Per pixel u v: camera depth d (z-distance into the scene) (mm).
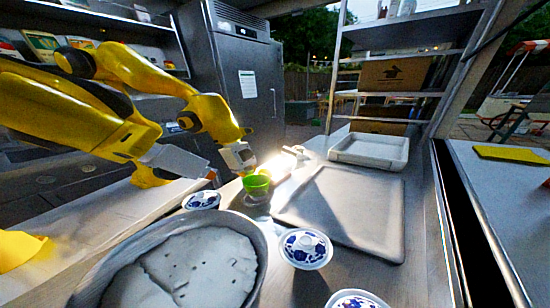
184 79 1740
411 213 488
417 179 655
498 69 6344
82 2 1082
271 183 631
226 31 1375
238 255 324
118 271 293
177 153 337
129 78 502
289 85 5892
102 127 260
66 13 1044
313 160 840
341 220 458
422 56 846
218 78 1513
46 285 331
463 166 572
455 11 681
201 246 343
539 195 422
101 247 561
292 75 5846
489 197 419
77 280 339
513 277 250
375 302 250
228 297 261
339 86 9734
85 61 503
